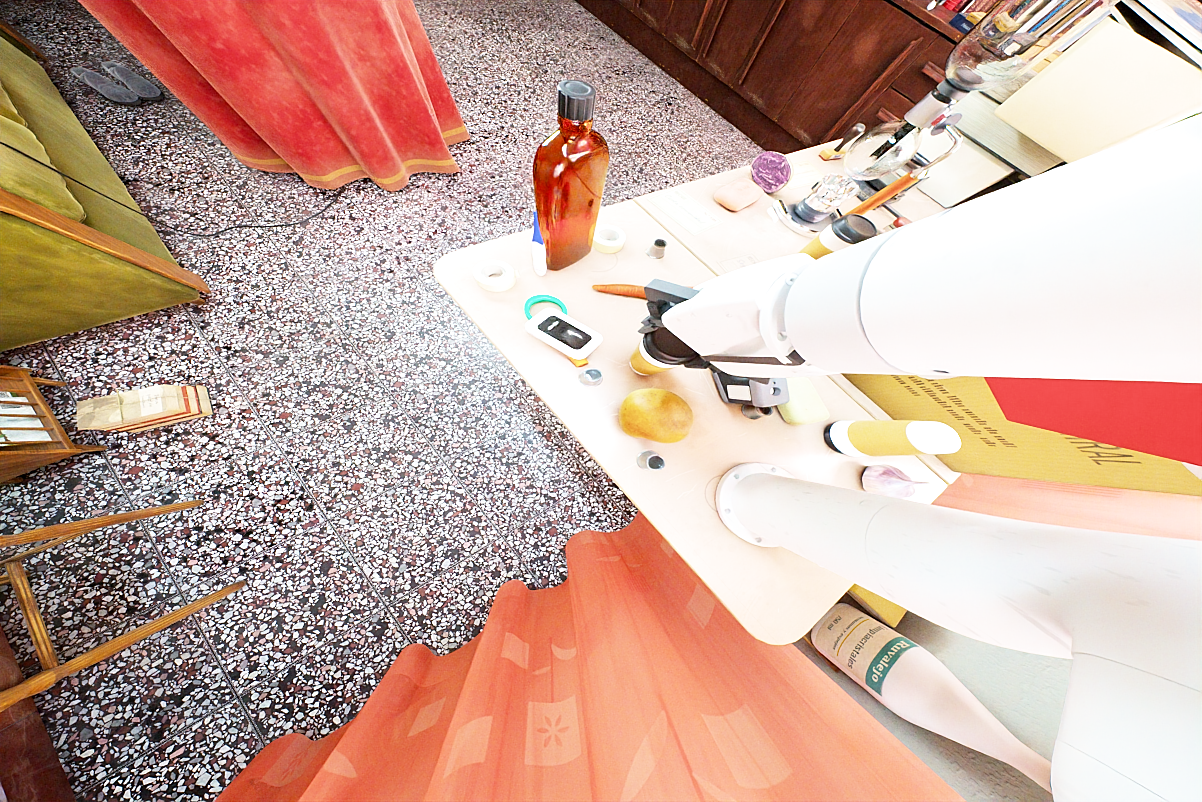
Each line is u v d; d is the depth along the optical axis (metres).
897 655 0.352
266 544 0.818
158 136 1.209
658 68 2.001
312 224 1.182
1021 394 0.090
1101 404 0.074
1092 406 0.076
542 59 1.824
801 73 1.498
